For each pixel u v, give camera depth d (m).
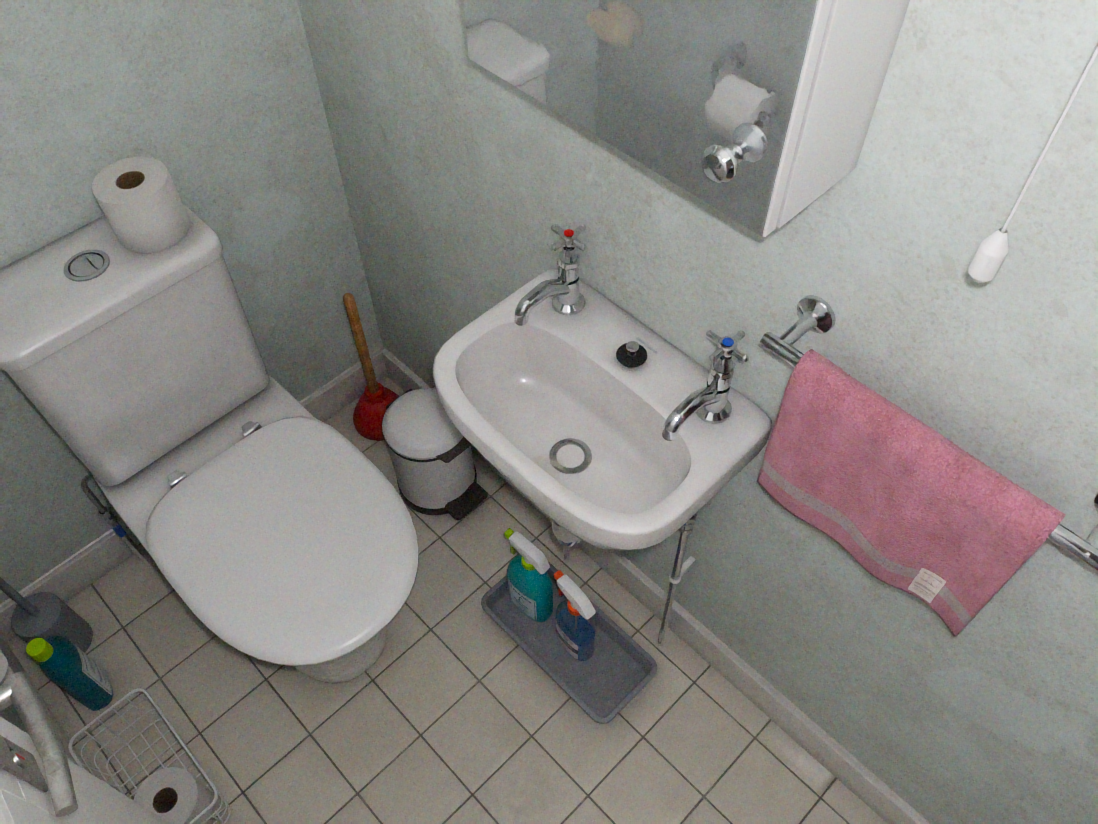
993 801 1.332
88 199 1.417
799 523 1.281
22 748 0.818
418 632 1.839
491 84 1.210
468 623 1.850
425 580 1.909
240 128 1.540
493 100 1.228
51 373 1.330
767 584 1.455
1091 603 0.955
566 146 1.167
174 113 1.437
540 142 1.204
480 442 1.164
